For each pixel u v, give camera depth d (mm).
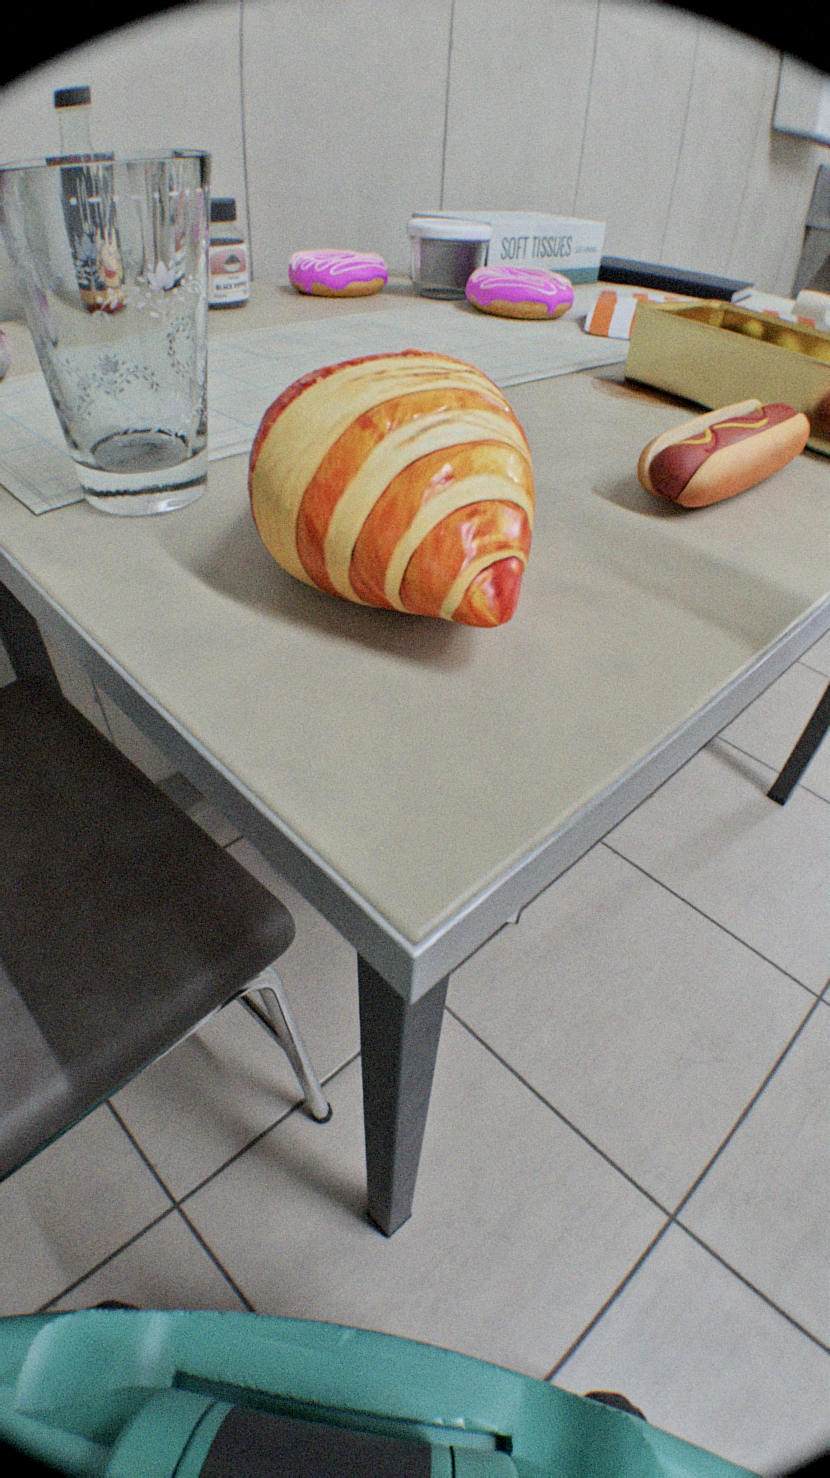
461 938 164
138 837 521
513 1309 678
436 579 200
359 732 198
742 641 243
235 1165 770
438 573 200
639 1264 712
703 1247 725
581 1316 674
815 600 269
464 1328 664
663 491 307
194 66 560
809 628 267
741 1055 893
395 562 203
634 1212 752
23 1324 362
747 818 1204
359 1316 667
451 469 202
